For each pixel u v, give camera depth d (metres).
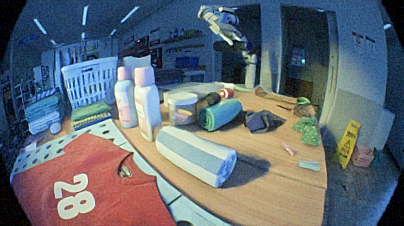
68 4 0.889
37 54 1.585
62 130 0.341
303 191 0.176
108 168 0.216
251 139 0.377
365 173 0.558
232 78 4.342
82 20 1.855
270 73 1.734
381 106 0.521
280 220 0.134
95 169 0.201
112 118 0.496
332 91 1.233
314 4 0.913
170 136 0.267
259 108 0.630
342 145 0.943
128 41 4.482
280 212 0.149
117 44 5.469
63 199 0.095
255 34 3.656
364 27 0.448
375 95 0.606
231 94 0.767
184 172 0.259
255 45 3.662
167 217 0.143
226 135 0.402
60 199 0.090
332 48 1.056
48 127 0.326
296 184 0.198
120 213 0.129
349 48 0.798
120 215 0.125
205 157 0.212
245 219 0.151
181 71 1.316
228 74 4.249
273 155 0.299
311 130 0.381
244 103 0.701
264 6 1.418
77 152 0.232
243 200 0.188
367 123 0.770
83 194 0.132
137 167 0.240
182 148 0.239
